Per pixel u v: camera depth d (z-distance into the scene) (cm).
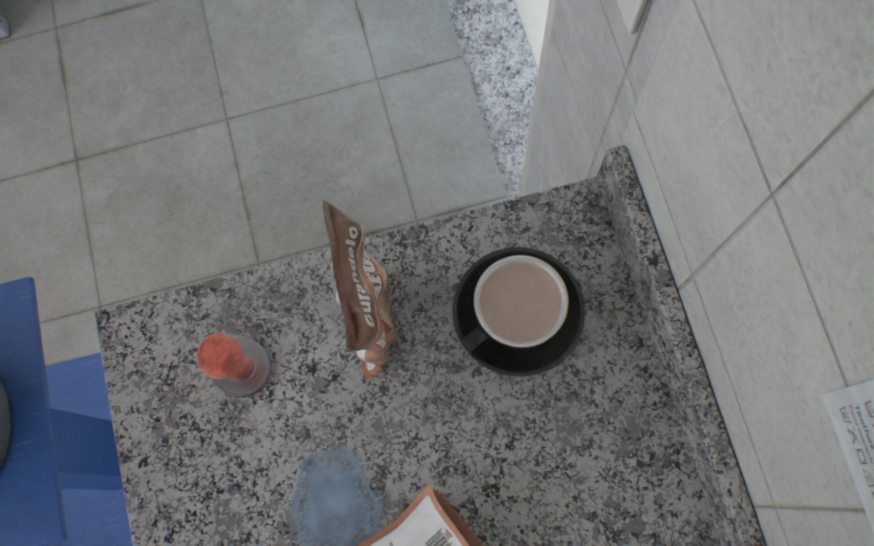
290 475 81.4
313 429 82.4
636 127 76.4
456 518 76.7
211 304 86.1
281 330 85.0
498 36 190.0
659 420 80.9
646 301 80.9
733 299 64.0
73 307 179.0
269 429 82.6
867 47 38.6
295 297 85.8
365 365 83.7
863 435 48.8
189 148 187.0
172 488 81.6
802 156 47.5
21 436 100.8
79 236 183.0
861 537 52.8
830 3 40.6
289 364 84.1
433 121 185.6
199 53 192.9
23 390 102.2
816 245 48.7
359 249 73.6
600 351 82.8
